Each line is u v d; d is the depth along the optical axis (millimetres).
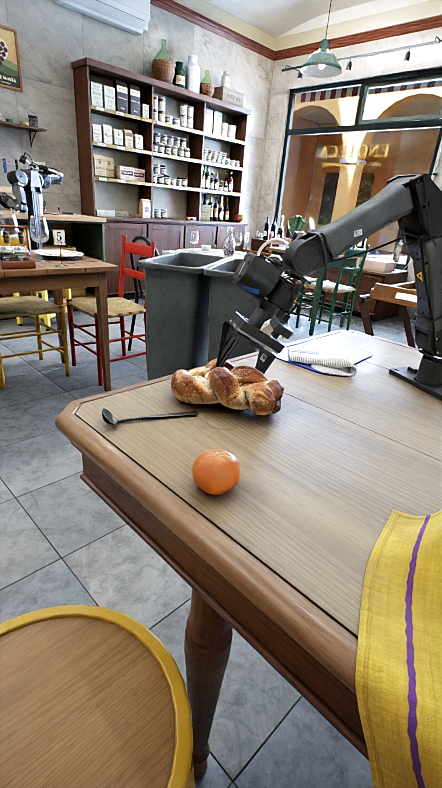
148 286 1707
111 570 1343
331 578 434
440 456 678
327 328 4400
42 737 534
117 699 582
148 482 557
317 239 744
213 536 476
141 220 4574
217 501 532
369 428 749
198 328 1802
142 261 1662
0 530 1461
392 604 409
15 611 1187
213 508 519
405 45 4480
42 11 3654
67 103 4044
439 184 4575
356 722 424
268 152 6003
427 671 350
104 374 2514
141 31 4196
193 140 5055
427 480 612
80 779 499
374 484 593
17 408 2278
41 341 2857
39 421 2169
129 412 733
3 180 3896
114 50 4171
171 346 1789
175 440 659
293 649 468
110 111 4096
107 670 617
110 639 663
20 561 1346
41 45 3735
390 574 442
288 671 482
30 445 1959
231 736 949
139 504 623
